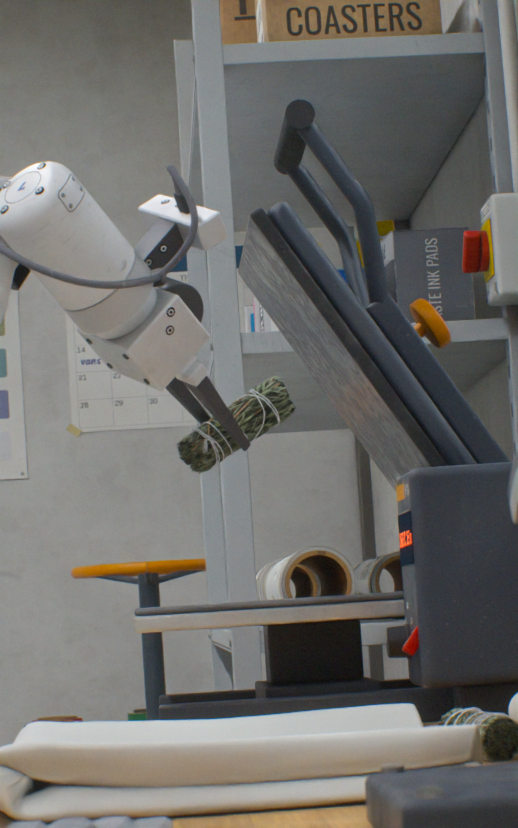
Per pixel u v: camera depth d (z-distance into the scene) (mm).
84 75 5342
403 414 2271
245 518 2845
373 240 2369
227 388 2860
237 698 2555
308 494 5267
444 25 3561
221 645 3399
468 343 2903
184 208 1824
